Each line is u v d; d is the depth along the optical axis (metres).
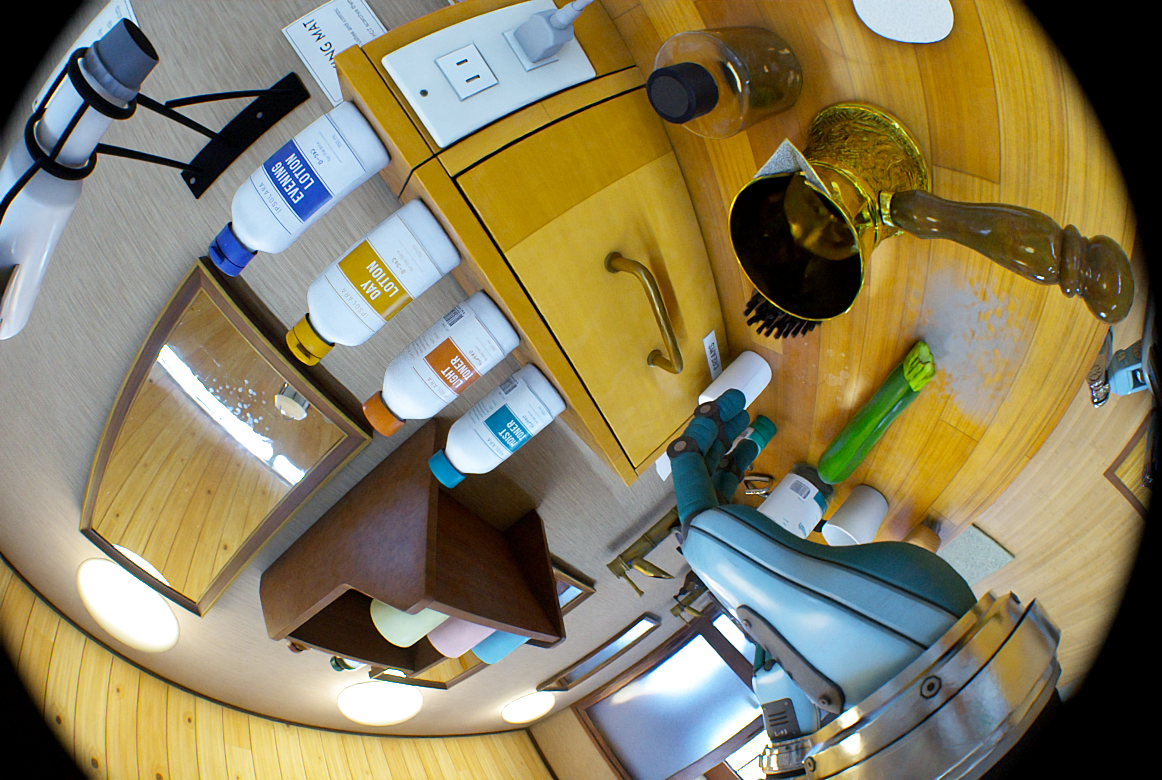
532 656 0.961
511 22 0.131
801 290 0.121
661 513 0.862
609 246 0.237
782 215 0.126
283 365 0.316
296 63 0.191
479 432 0.287
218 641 0.392
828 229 0.133
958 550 0.671
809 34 0.078
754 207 0.117
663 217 0.247
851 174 0.081
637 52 0.170
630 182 0.222
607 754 1.340
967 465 0.129
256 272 0.276
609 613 1.046
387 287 0.206
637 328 0.281
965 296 0.094
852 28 0.057
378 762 0.743
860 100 0.086
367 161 0.166
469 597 0.324
